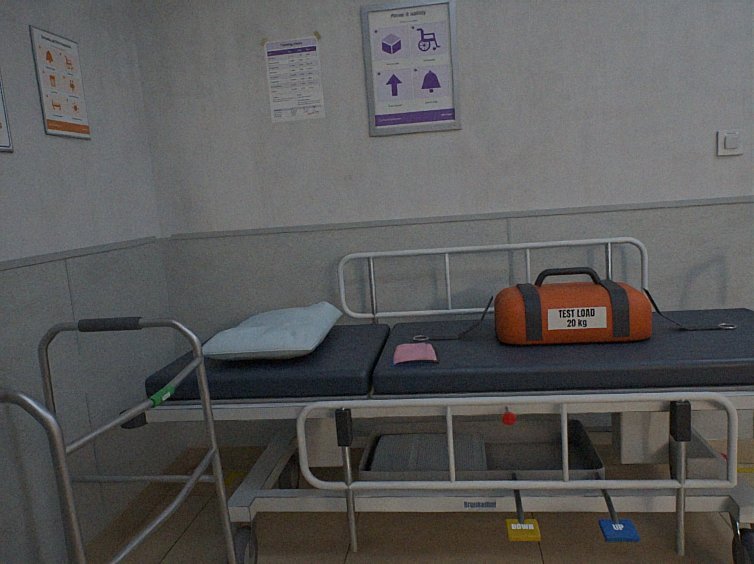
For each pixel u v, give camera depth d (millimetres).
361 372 1642
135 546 1124
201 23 2290
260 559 1907
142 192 2326
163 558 1954
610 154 2177
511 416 1493
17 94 1684
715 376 1515
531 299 1740
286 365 1742
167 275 2473
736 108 2100
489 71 2185
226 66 2304
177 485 2454
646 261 2108
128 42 2282
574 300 1724
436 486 1592
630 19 2098
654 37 2097
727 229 2167
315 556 1902
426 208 2293
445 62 2195
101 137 2075
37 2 1786
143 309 2289
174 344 2518
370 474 1797
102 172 2070
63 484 971
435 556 1856
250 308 2449
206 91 2330
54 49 1839
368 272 2362
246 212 2387
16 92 1681
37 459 1688
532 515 2045
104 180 2079
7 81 1649
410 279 2345
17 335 1637
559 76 2157
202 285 2460
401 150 2270
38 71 1763
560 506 1679
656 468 2302
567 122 2179
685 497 1630
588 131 2174
